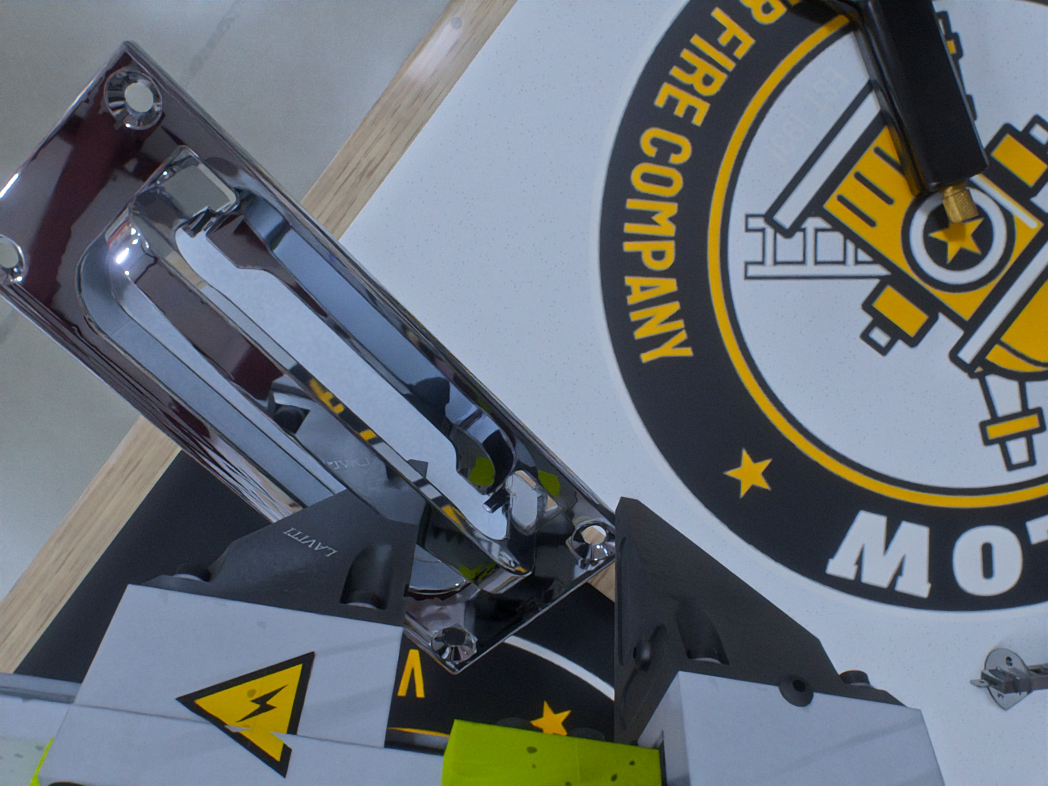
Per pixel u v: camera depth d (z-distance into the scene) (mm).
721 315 354
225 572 147
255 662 131
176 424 201
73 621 364
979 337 354
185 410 200
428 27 1229
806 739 141
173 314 158
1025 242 352
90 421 1264
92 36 1231
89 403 1263
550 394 357
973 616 362
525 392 357
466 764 115
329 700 129
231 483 207
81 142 175
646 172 350
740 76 349
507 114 349
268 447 213
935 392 355
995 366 355
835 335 354
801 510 360
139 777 115
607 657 364
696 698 143
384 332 190
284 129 1238
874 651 363
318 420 166
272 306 201
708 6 348
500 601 219
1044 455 357
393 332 190
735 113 349
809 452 358
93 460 1268
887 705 149
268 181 178
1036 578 361
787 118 350
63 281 188
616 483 360
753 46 348
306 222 181
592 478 359
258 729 123
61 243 184
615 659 186
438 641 227
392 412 212
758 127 350
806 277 352
